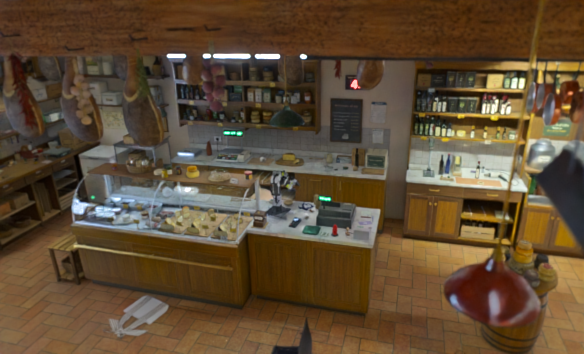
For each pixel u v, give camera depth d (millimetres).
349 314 4435
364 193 5742
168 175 4703
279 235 4212
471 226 5637
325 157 6329
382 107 5844
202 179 4568
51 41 2306
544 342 4007
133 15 2119
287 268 4361
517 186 5193
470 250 5529
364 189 5721
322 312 4471
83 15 2193
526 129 5266
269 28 1977
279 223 4397
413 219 5661
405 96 5718
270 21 1965
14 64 2297
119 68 4784
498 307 1487
